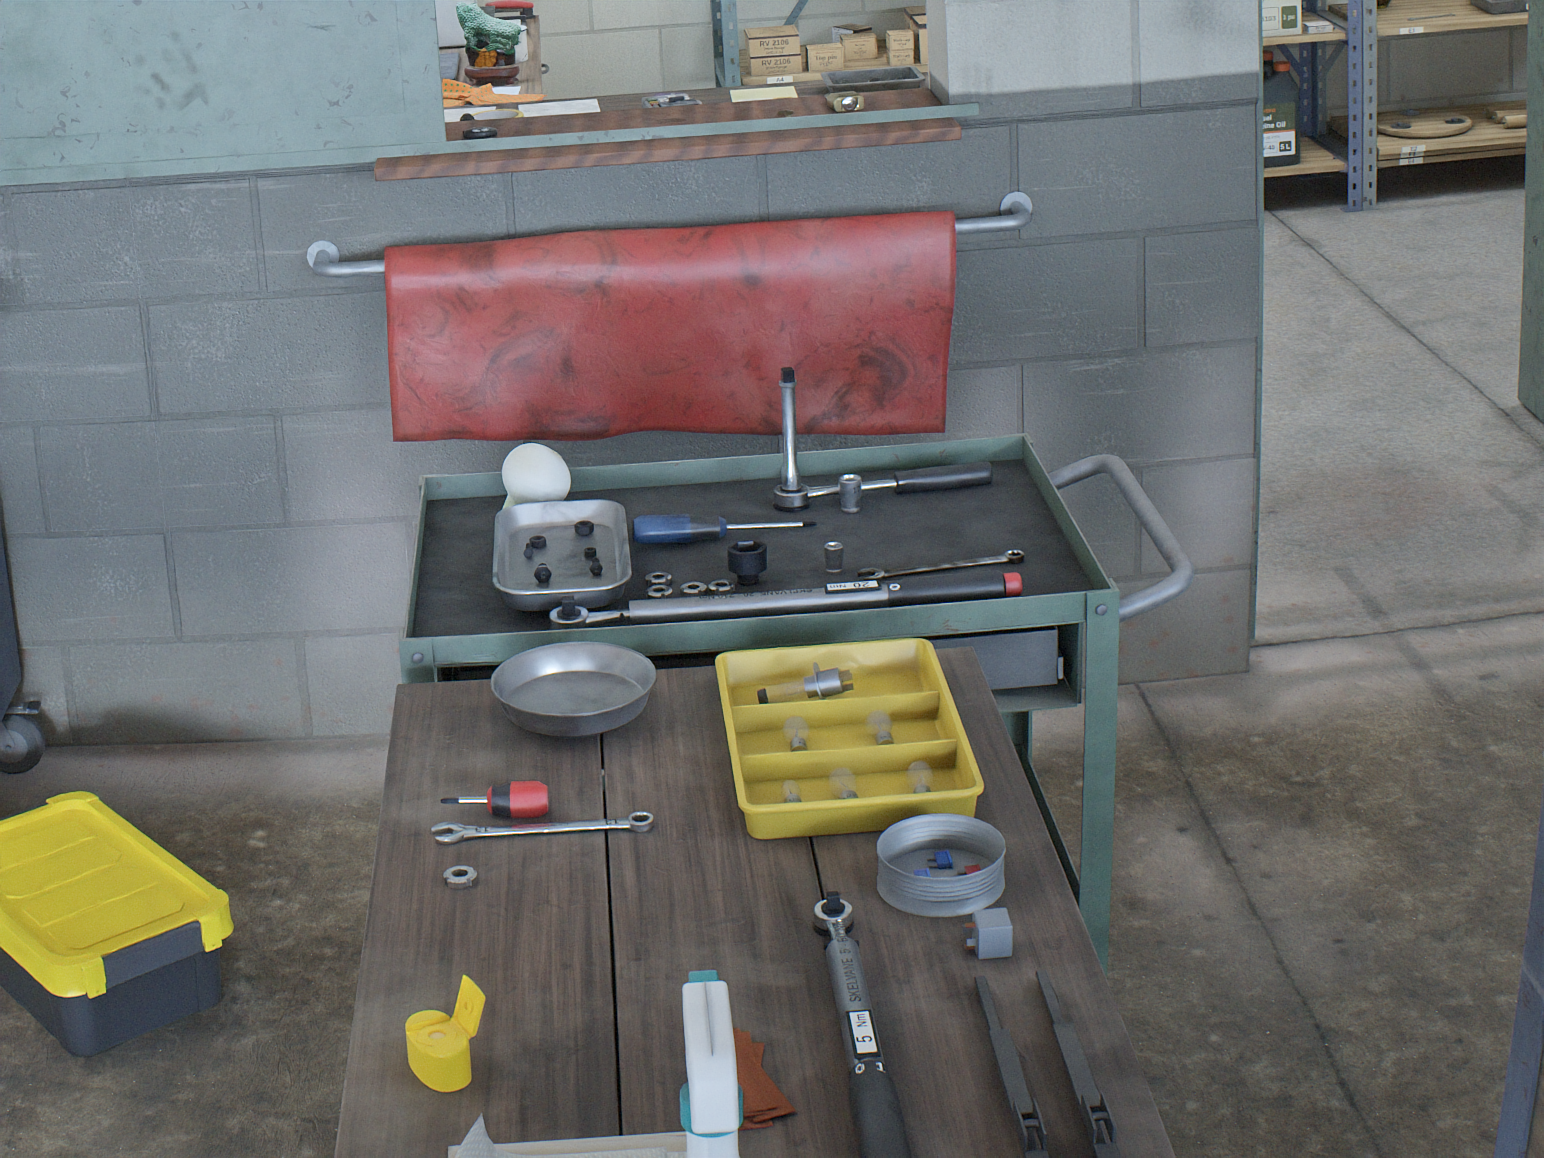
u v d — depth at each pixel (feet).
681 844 5.988
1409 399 15.839
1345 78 21.874
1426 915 9.536
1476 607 12.476
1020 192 11.814
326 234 12.196
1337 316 17.817
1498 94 21.759
